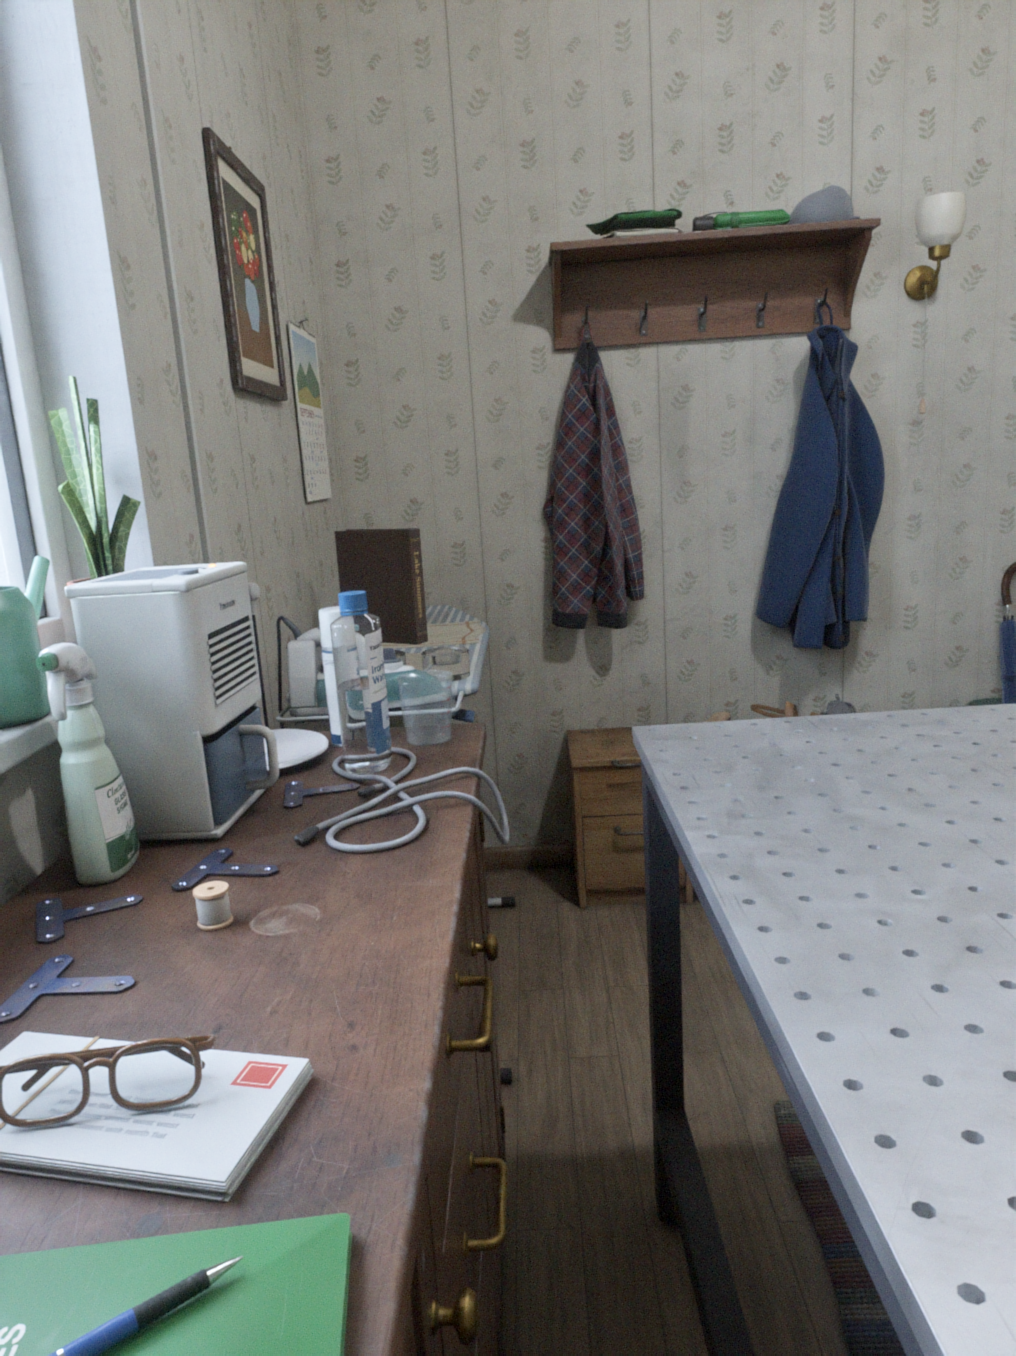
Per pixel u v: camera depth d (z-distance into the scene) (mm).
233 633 1094
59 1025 703
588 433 2631
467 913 1129
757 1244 1523
